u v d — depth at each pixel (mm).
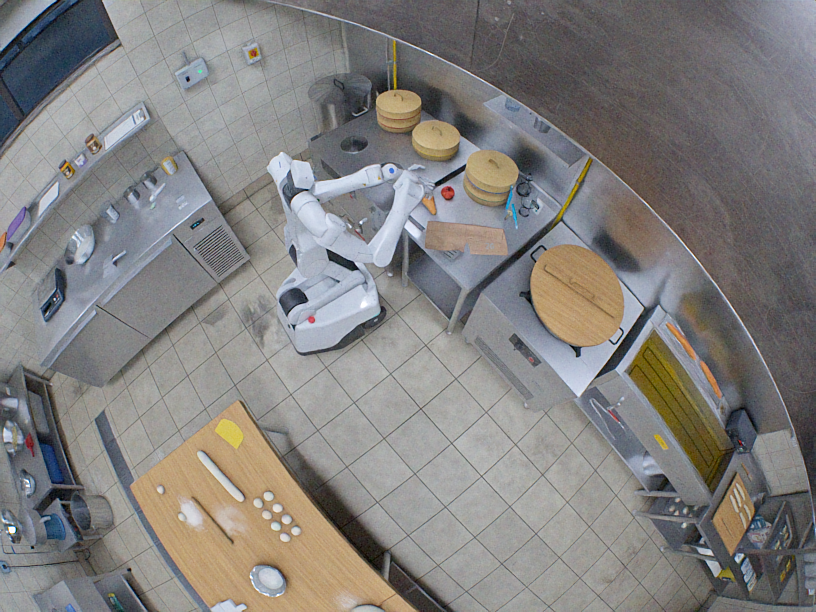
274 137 2634
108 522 1772
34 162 1172
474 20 416
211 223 2032
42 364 1508
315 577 1155
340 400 2264
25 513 1094
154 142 1871
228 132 2281
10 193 1120
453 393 2261
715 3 112
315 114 2319
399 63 1991
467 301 2285
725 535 965
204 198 1882
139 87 1468
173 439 2147
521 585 1708
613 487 1926
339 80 2221
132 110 1541
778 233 213
